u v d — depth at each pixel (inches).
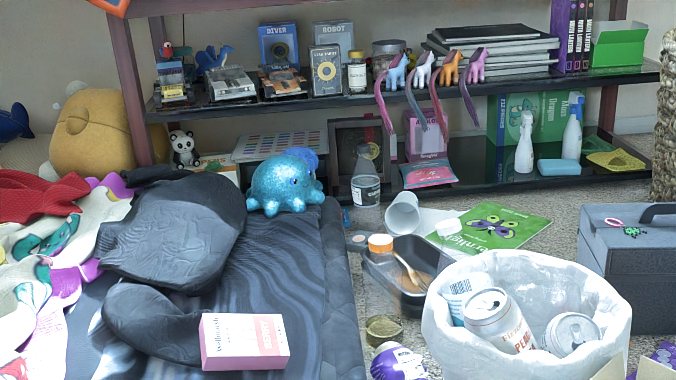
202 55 68.78
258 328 33.94
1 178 50.28
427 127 62.26
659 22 75.11
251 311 39.63
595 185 66.09
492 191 64.57
